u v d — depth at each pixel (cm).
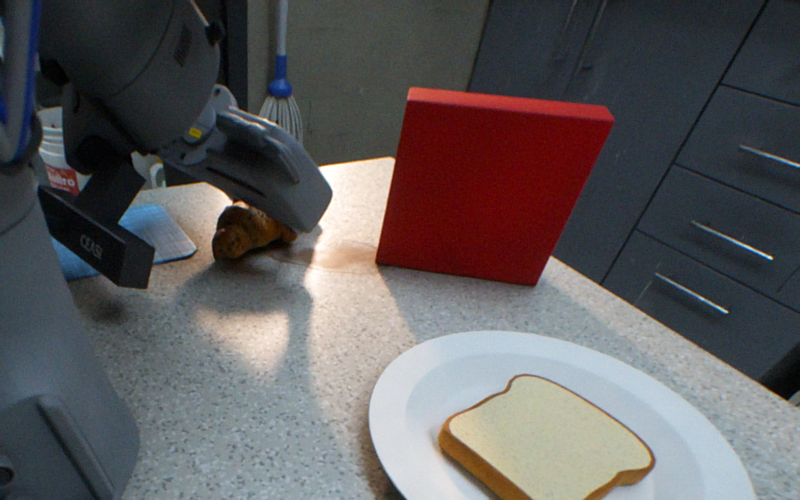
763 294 112.2
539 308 42.2
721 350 122.1
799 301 106.5
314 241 48.7
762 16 99.1
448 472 29.9
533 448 29.3
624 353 38.4
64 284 22.6
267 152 32.5
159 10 27.7
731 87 107.1
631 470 28.4
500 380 35.4
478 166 38.5
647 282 132.8
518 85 149.4
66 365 22.1
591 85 131.2
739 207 111.0
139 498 28.0
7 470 21.3
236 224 44.2
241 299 41.6
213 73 31.9
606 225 138.1
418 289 43.5
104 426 25.9
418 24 147.4
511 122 36.0
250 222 44.2
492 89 157.6
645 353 38.5
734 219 112.4
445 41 153.9
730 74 105.9
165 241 47.3
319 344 37.9
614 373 34.3
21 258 18.8
